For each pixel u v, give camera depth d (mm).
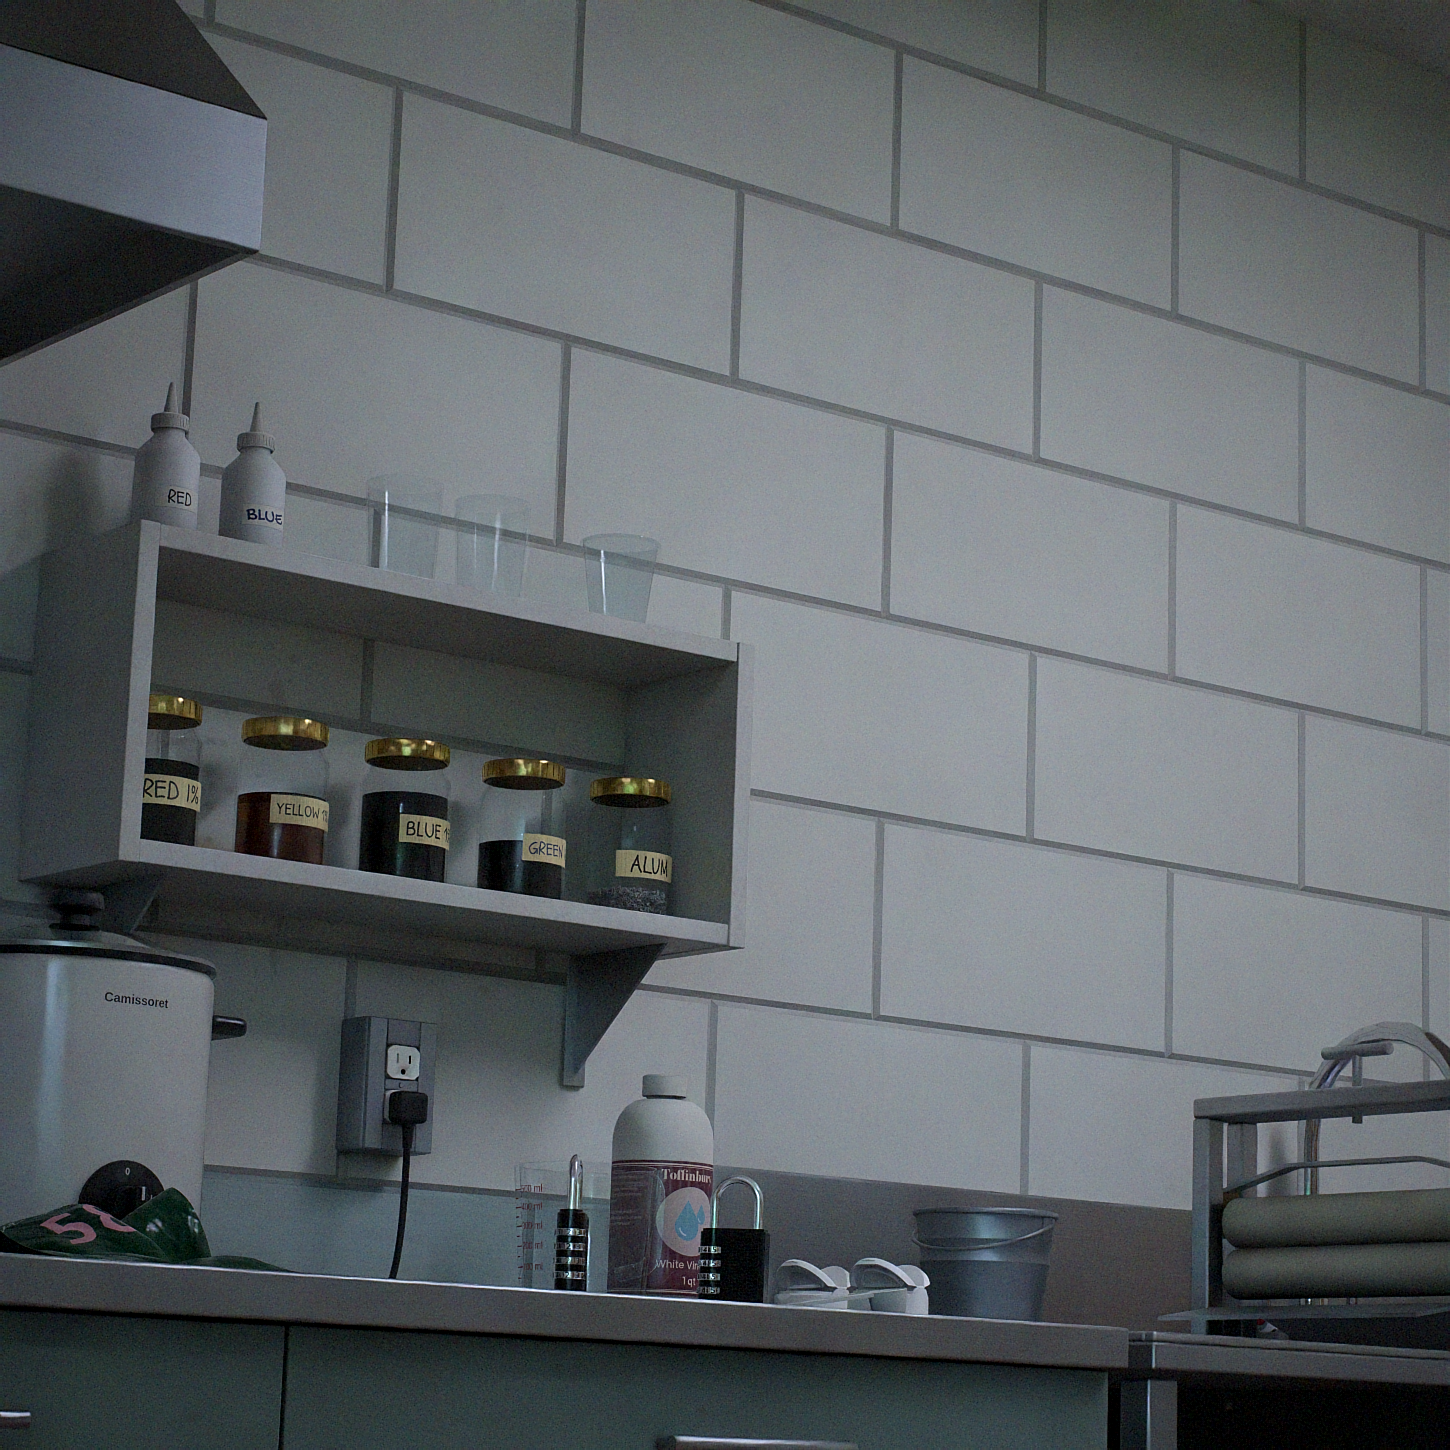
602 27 3578
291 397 3295
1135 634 3925
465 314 3433
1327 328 4186
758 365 3645
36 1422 2321
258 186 2629
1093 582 3896
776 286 3673
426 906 3129
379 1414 2479
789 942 3569
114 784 2950
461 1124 3303
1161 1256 3799
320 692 3272
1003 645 3806
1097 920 3832
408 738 3194
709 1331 2634
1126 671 3914
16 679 3085
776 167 3695
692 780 3382
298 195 3329
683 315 3593
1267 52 4185
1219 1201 3524
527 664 3393
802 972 3574
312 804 3113
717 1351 2664
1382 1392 3365
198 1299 2380
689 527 3561
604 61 3574
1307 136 4209
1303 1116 3486
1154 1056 3863
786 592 3629
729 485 3600
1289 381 4133
